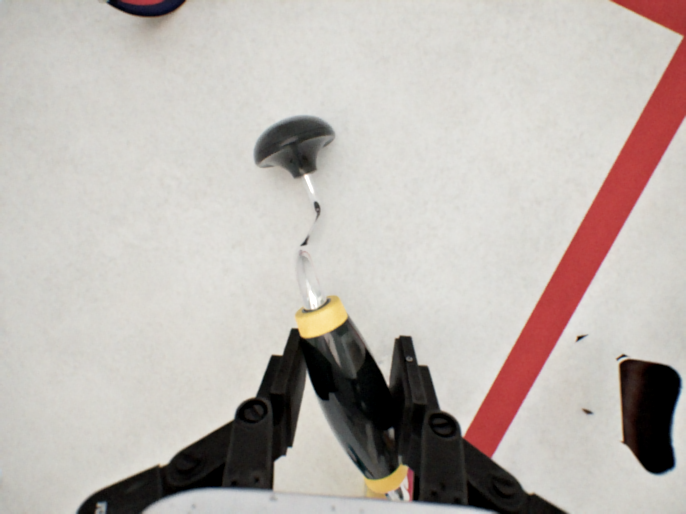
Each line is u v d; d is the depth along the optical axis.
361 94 0.270
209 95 0.275
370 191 0.279
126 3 0.240
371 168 0.277
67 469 0.322
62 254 0.297
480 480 0.096
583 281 0.281
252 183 0.283
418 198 0.279
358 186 0.279
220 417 0.310
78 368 0.309
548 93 0.265
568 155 0.270
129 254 0.294
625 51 0.259
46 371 0.311
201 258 0.292
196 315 0.299
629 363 0.234
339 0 0.263
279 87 0.272
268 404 0.110
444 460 0.095
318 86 0.271
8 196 0.292
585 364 0.290
